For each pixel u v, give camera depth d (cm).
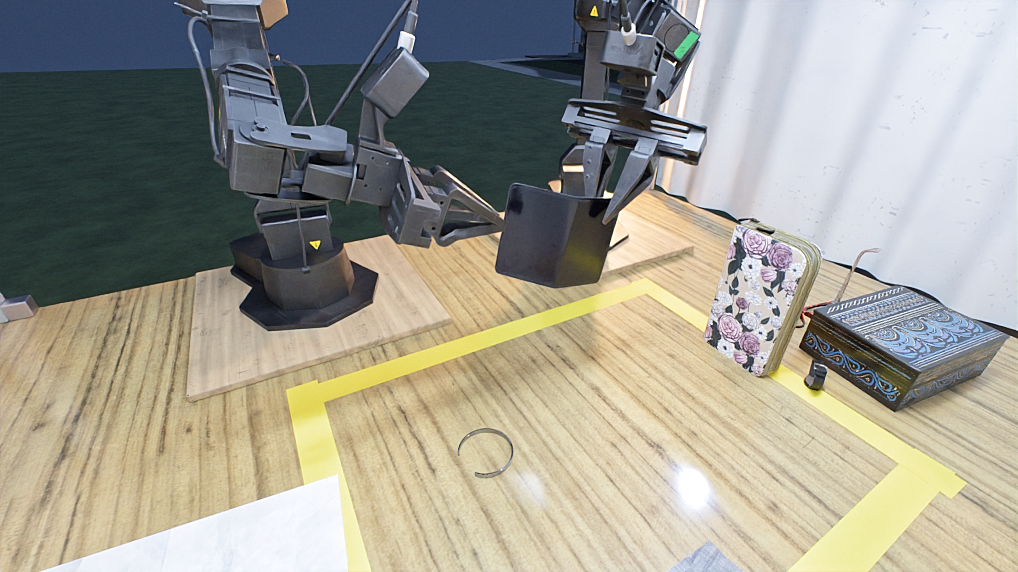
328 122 37.3
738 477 48.0
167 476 46.8
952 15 68.8
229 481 46.5
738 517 44.1
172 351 63.9
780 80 92.9
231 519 42.9
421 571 39.3
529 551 40.9
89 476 46.7
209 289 75.9
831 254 91.6
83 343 65.1
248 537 41.5
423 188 37.5
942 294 78.9
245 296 74.3
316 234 69.2
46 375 59.3
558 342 67.3
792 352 66.3
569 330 69.9
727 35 100.6
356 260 85.7
